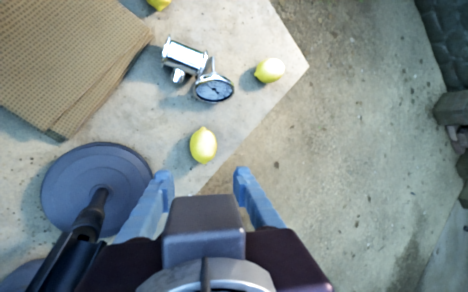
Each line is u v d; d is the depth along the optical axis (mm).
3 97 317
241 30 505
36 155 355
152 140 432
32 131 351
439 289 2789
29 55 329
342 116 1832
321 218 1788
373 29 1953
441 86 2537
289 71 572
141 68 416
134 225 146
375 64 1993
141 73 417
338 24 1758
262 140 1492
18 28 321
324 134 1751
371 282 2139
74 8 350
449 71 2437
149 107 426
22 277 307
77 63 355
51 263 153
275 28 546
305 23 1609
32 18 327
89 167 360
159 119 435
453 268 2942
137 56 403
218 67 485
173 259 80
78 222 219
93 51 363
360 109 1929
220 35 483
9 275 328
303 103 1638
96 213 249
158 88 431
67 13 347
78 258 182
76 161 353
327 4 1695
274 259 97
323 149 1753
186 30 449
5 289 280
